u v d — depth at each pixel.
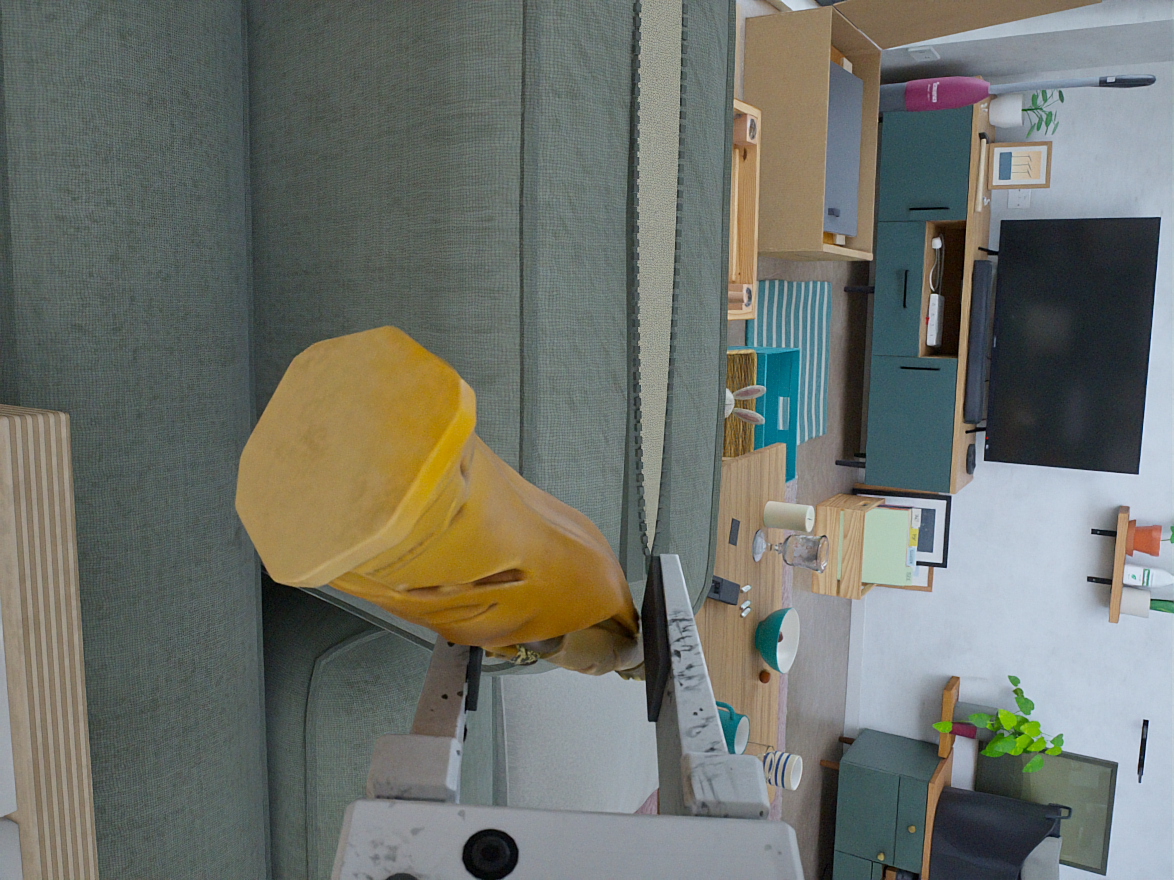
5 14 0.369
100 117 0.388
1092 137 3.797
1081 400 3.721
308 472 0.146
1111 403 3.668
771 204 2.942
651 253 0.373
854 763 4.145
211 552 0.447
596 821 0.147
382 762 0.159
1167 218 3.695
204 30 0.423
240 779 0.475
